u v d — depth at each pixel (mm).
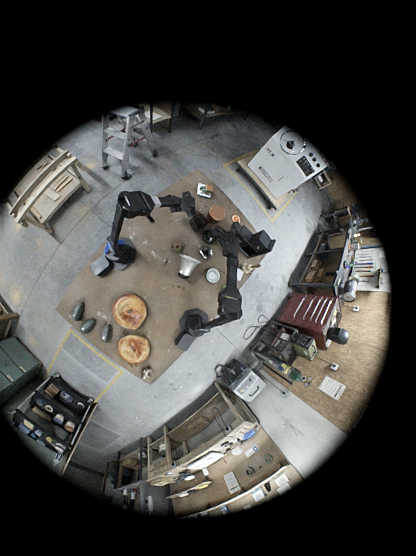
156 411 1850
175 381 1818
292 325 1601
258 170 1294
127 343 774
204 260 820
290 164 903
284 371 1383
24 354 1111
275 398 1433
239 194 1568
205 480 1013
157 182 1321
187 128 1170
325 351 1248
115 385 1635
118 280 730
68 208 1126
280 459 770
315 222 2035
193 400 1957
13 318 1059
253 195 1615
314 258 1811
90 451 1741
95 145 967
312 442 678
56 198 912
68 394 1349
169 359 876
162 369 878
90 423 1640
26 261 1087
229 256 500
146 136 821
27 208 593
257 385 1452
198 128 1198
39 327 1270
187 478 995
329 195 2003
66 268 1270
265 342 1741
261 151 1002
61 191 920
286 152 761
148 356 842
